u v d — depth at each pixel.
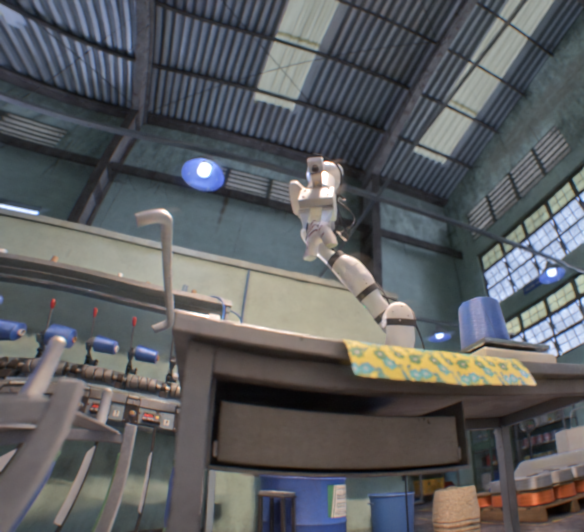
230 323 0.483
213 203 7.813
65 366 1.739
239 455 0.460
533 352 0.931
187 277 2.800
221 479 2.131
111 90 7.284
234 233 7.680
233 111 8.420
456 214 10.813
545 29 7.316
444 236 10.824
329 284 3.378
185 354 0.522
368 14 6.977
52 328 1.777
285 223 8.445
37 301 2.103
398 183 10.664
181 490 0.359
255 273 3.117
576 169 6.857
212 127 8.596
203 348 0.471
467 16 6.627
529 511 2.613
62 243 2.376
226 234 7.574
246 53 7.343
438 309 9.191
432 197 11.164
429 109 9.027
